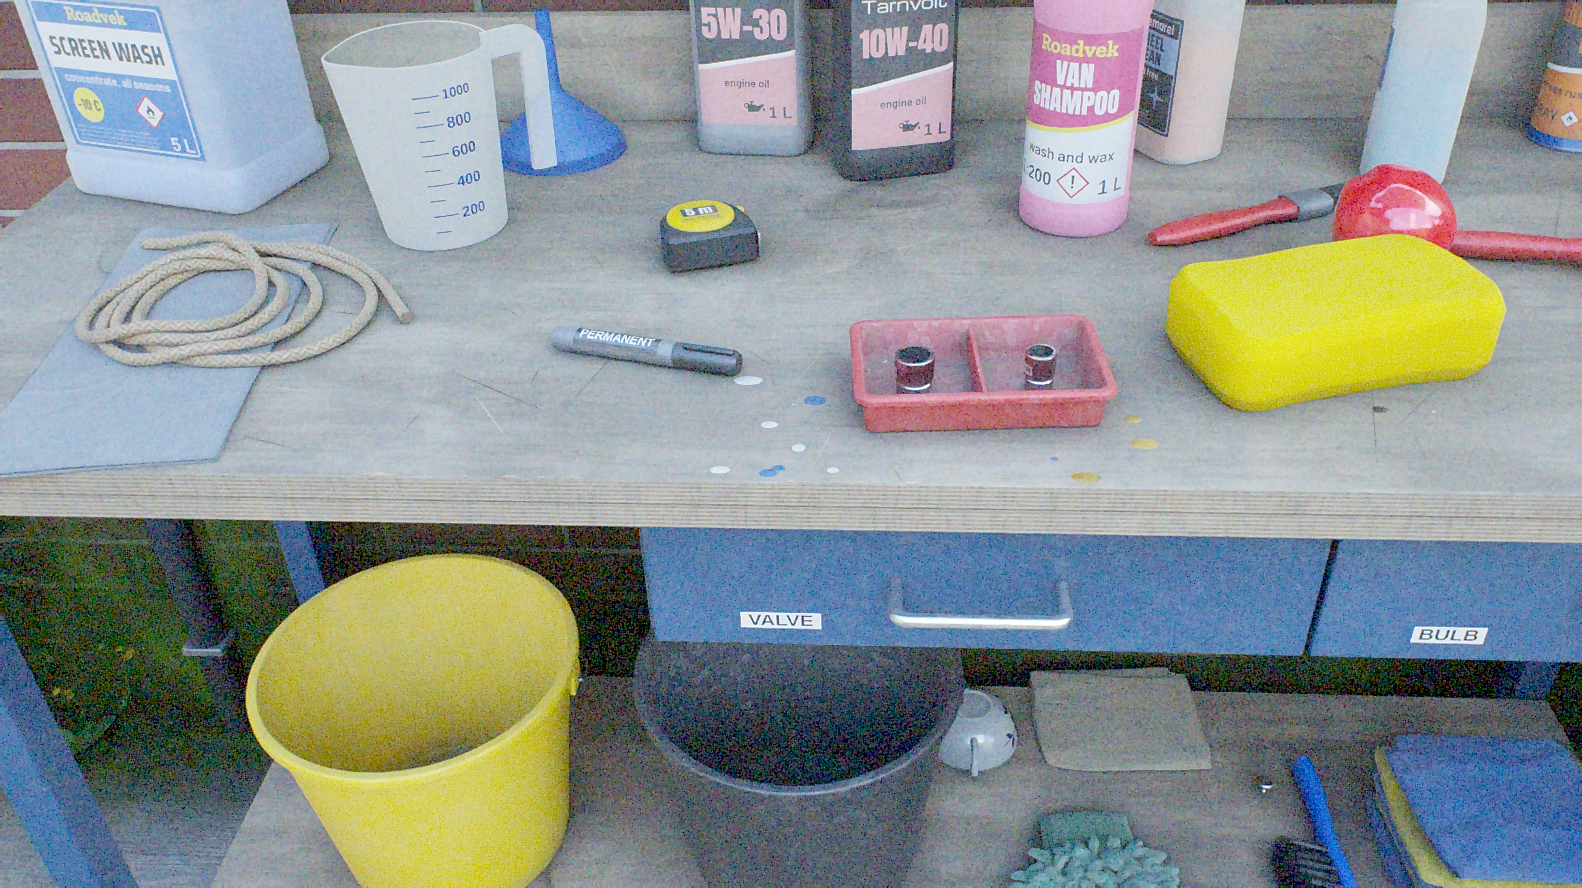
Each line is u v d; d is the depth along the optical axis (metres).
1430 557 0.838
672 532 0.866
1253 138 1.185
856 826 1.209
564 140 1.160
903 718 1.415
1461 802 1.313
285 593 1.690
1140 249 1.010
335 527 1.621
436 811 1.225
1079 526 0.780
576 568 1.634
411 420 0.842
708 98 1.159
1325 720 1.541
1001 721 1.498
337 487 0.798
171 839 1.645
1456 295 0.815
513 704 1.501
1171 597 0.871
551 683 1.434
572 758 1.525
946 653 1.297
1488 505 0.752
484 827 1.272
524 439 0.820
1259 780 1.450
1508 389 0.835
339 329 0.942
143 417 0.849
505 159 1.174
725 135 1.175
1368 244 0.875
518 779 1.266
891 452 0.797
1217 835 1.410
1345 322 0.801
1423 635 0.875
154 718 1.816
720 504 0.787
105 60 1.061
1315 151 1.157
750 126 1.168
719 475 0.783
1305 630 0.880
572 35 1.219
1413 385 0.842
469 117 0.993
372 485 0.795
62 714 1.828
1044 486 0.765
